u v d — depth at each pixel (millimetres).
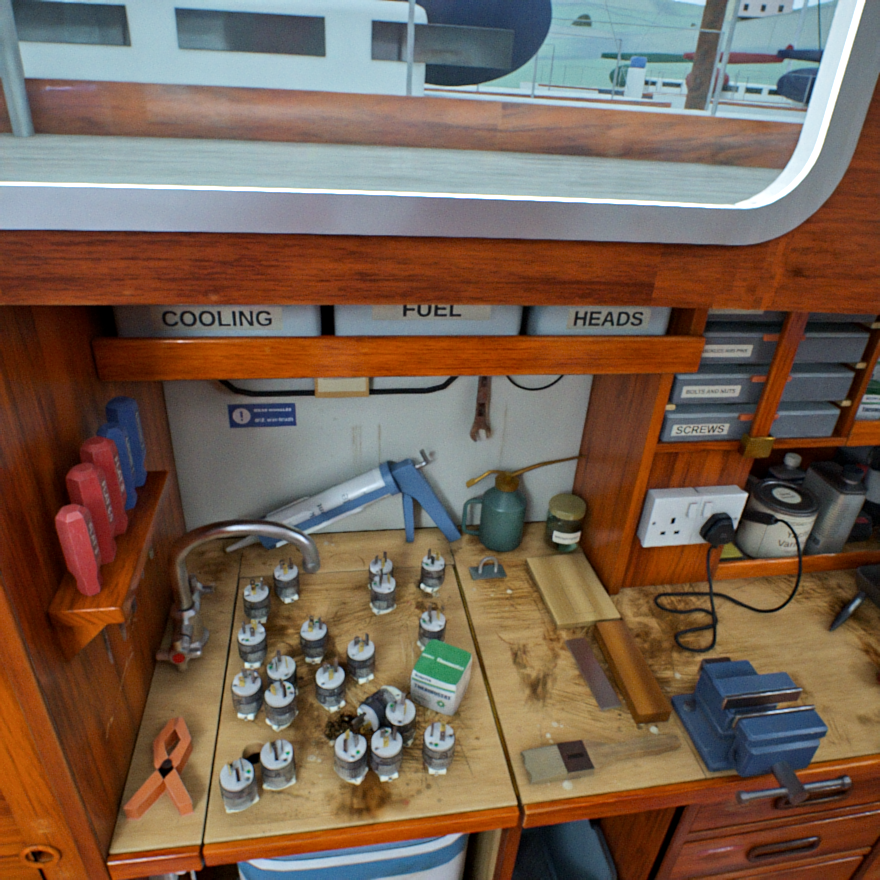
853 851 971
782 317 845
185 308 685
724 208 463
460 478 1123
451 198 431
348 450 1060
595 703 854
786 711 738
